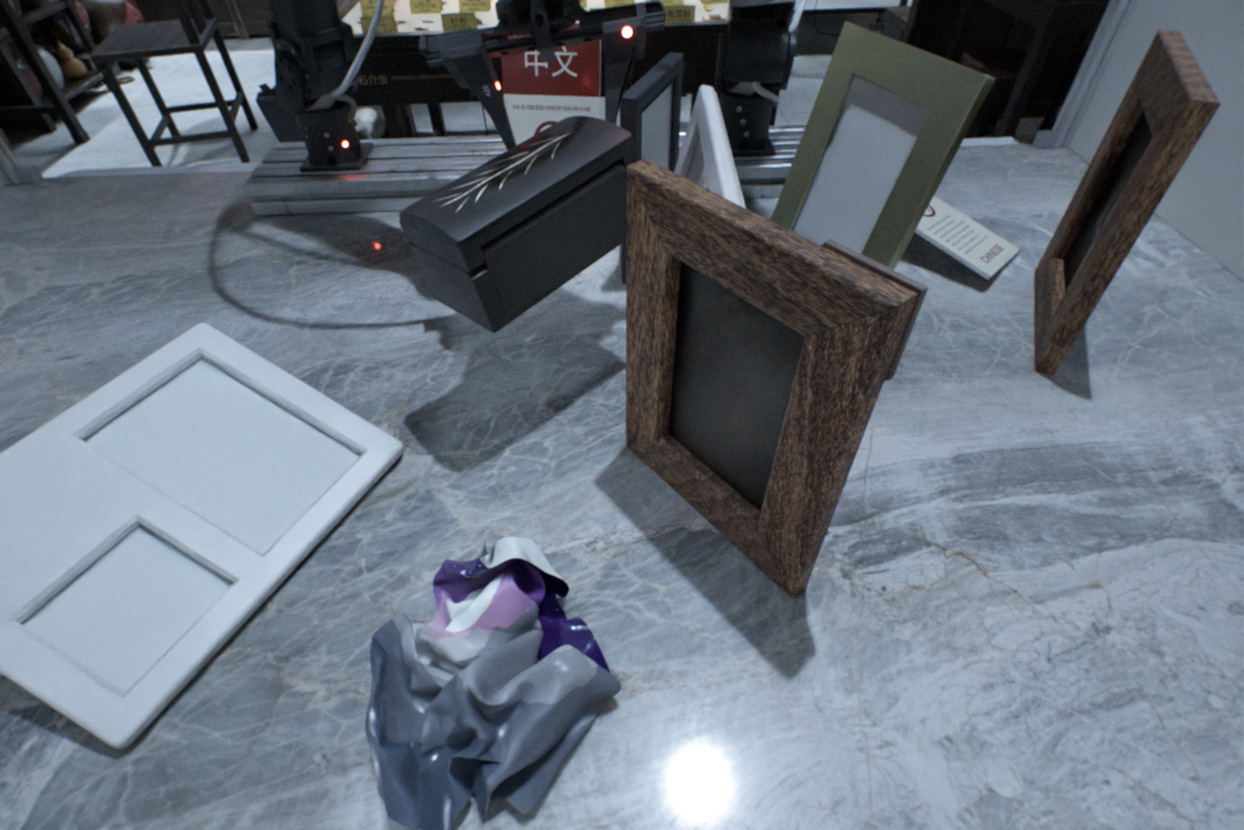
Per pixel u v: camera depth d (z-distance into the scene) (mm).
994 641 376
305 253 704
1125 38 760
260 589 395
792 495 350
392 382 550
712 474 421
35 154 3149
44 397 545
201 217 768
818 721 346
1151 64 486
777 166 747
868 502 450
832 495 330
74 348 592
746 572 412
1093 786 322
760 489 392
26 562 367
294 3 624
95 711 338
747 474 396
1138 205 436
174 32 2816
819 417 306
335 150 747
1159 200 430
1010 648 373
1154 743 335
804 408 311
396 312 622
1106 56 780
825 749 336
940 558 416
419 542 433
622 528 438
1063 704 350
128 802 325
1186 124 399
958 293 627
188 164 3030
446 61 436
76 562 375
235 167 875
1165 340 569
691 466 428
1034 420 503
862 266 272
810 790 323
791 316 291
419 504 456
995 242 668
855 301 259
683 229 325
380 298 640
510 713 329
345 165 755
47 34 3648
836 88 577
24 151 3178
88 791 329
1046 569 409
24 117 3296
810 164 615
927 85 495
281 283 663
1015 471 467
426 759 333
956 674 363
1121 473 464
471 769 324
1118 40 768
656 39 1589
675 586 406
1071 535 427
